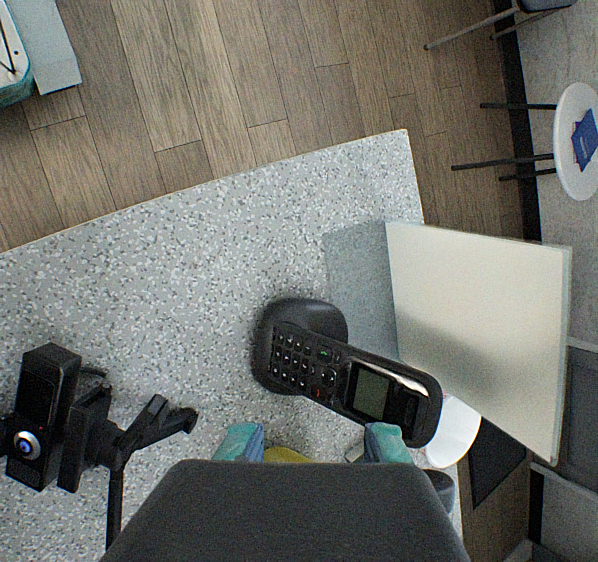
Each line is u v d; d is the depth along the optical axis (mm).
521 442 280
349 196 383
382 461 122
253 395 365
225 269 333
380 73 1477
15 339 260
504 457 2402
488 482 2358
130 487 318
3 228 959
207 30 1138
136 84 1069
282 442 389
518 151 1949
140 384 311
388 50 1479
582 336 2009
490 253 272
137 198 1128
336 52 1369
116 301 293
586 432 2177
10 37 730
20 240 986
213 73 1172
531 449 270
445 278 330
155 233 300
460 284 313
